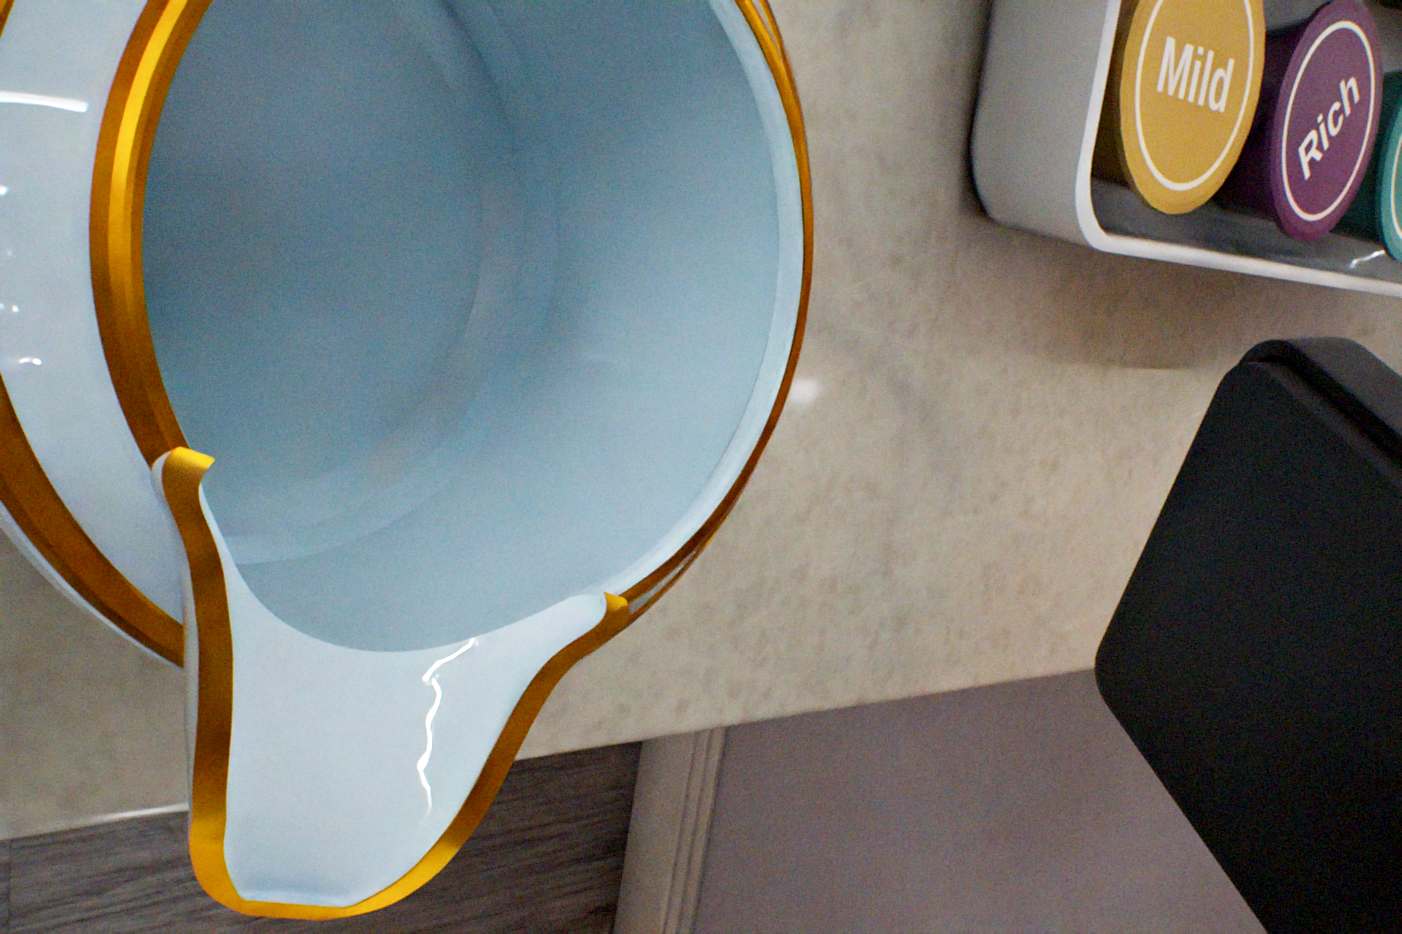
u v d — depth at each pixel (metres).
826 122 0.207
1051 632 0.297
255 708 0.098
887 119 0.216
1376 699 0.070
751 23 0.107
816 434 0.225
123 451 0.086
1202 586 0.083
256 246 0.147
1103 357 0.280
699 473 0.139
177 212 0.140
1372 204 0.299
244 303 0.147
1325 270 0.284
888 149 0.218
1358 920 0.073
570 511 0.147
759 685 0.233
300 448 0.157
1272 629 0.078
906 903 1.204
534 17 0.146
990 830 1.128
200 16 0.079
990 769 1.126
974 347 0.248
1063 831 1.071
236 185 0.143
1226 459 0.080
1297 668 0.076
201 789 0.090
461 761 0.108
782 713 0.240
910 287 0.231
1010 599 0.281
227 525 0.152
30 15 0.079
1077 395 0.277
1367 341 0.370
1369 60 0.271
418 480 0.165
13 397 0.085
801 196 0.117
